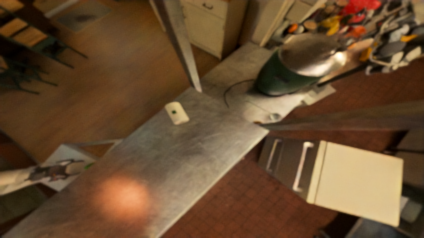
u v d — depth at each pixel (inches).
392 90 66.77
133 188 11.69
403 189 47.25
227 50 67.70
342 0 33.92
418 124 3.26
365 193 26.98
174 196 11.47
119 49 76.10
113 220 11.11
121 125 65.03
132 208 11.31
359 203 26.57
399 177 27.58
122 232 10.89
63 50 69.24
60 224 11.12
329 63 17.08
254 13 49.99
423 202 46.15
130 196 11.54
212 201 56.09
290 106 29.41
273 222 53.80
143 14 82.22
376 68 22.25
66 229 11.02
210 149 12.39
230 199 56.15
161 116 13.27
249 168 59.02
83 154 35.33
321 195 27.05
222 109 13.33
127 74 71.97
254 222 53.93
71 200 11.55
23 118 66.91
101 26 80.51
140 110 66.75
